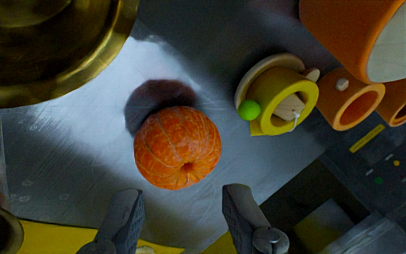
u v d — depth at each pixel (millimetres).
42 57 106
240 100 206
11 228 101
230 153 272
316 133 328
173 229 335
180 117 171
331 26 151
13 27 118
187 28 158
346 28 141
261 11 172
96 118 173
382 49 132
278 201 2245
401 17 121
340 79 223
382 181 1237
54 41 111
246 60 195
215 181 299
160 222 307
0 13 113
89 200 225
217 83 198
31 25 121
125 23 95
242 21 171
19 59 104
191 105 202
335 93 232
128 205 105
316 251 1416
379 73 144
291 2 178
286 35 196
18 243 106
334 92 233
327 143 363
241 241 93
